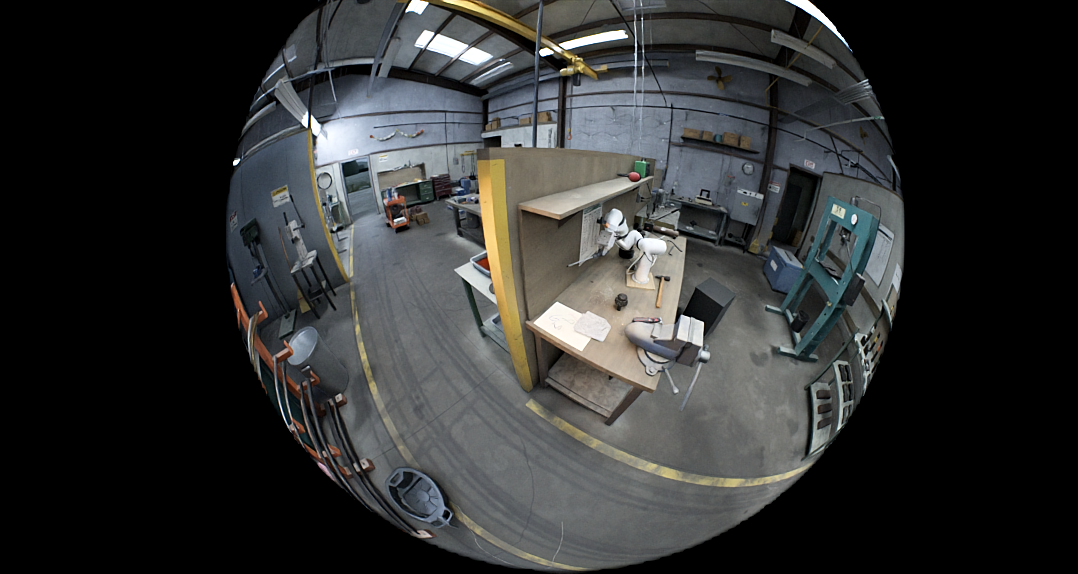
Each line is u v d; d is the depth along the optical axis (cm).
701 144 391.3
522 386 126.8
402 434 65.7
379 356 120.5
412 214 462.6
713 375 125.9
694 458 62.1
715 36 212.4
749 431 62.3
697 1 141.5
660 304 106.5
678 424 92.5
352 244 312.5
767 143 285.1
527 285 87.3
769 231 341.4
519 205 71.3
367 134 403.1
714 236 397.9
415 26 225.8
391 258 285.0
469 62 472.2
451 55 411.0
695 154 408.6
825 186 195.7
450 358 144.4
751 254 349.7
